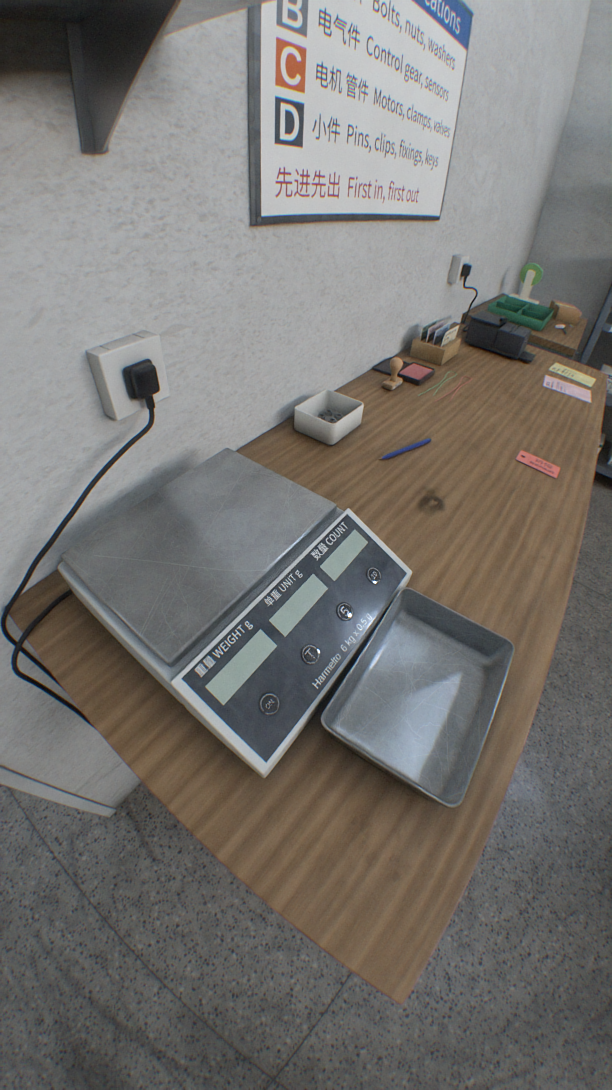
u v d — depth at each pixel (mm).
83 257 352
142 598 379
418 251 929
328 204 578
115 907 818
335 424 712
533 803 1038
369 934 259
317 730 383
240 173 439
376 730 382
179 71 305
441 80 611
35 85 225
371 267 794
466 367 1083
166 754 358
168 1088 525
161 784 338
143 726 375
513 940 780
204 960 753
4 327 326
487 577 534
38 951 708
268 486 510
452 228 1026
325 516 478
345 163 554
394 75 515
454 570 541
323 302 723
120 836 947
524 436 820
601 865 891
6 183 259
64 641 435
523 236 1750
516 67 835
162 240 412
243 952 774
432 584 522
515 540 588
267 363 681
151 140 333
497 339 1153
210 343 554
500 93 844
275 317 638
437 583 523
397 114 578
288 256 588
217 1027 643
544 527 612
